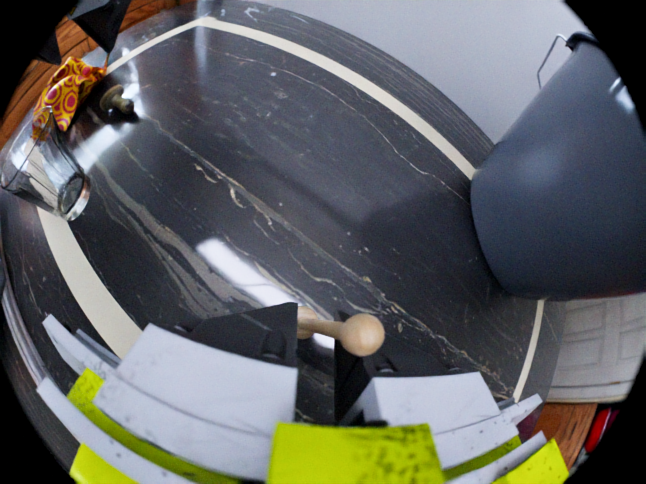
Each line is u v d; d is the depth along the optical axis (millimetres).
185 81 188
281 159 190
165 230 147
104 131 144
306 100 221
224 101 193
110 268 123
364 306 174
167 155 161
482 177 216
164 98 175
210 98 190
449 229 224
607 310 460
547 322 266
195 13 249
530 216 143
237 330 66
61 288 97
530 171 134
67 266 105
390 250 194
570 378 523
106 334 108
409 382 52
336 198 194
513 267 181
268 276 161
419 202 221
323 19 315
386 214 204
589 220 78
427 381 52
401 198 215
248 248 162
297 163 193
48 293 88
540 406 215
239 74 210
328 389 148
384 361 70
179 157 164
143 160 153
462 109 340
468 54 236
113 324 113
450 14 186
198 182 164
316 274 171
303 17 312
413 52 300
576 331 678
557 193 107
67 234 111
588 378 377
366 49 311
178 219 152
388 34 291
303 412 137
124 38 184
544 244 132
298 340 153
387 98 265
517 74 199
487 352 199
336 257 179
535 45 124
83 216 121
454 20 193
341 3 264
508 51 176
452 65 276
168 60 192
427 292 194
